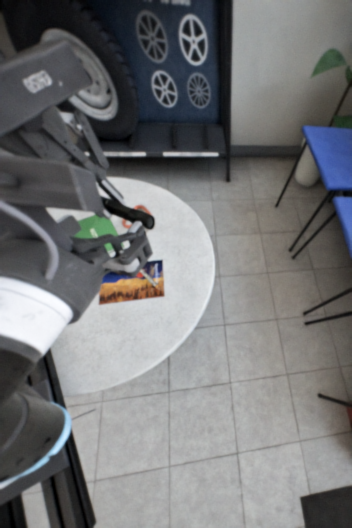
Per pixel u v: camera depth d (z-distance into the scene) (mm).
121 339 421
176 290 469
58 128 205
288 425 850
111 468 747
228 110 913
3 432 109
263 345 956
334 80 1045
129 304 448
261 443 818
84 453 755
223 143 1129
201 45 870
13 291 117
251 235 1170
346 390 920
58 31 688
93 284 168
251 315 1002
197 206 1207
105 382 391
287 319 1013
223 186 1282
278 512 748
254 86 1028
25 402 130
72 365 396
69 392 380
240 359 925
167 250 504
